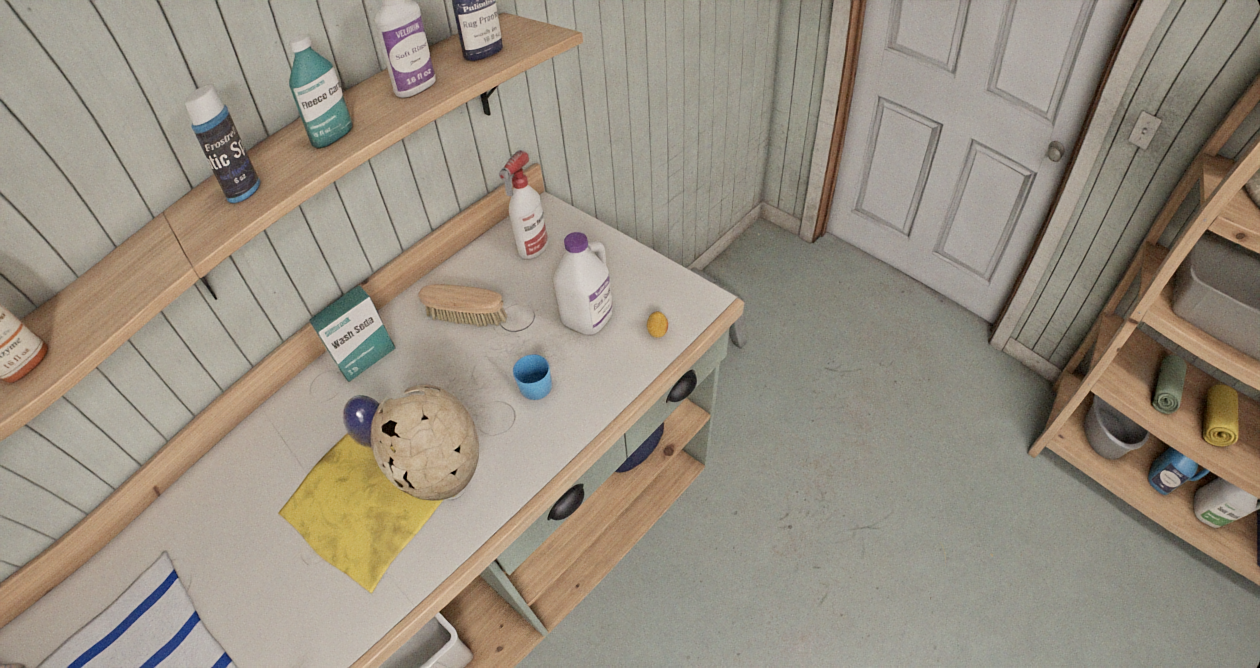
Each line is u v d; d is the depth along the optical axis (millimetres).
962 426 2122
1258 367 1175
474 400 1231
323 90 862
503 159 1500
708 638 1724
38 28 593
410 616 949
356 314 1194
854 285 2605
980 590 1713
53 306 740
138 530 1031
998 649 1568
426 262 1451
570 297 1247
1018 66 1662
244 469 1137
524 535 1164
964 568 1772
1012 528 1835
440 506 1084
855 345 2397
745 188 2645
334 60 1013
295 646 901
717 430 2191
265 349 1210
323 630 925
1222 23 1081
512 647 1632
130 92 726
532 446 1158
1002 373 2259
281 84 950
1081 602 1606
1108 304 1767
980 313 2433
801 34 2121
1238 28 1064
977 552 1801
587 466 1158
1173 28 1160
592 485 1295
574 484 1222
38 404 622
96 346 674
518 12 1281
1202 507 1567
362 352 1259
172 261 776
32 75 611
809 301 2558
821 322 2482
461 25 1020
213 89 726
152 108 772
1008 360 2298
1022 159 1871
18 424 609
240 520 1060
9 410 605
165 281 748
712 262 2730
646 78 1754
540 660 1702
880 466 2052
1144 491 1691
